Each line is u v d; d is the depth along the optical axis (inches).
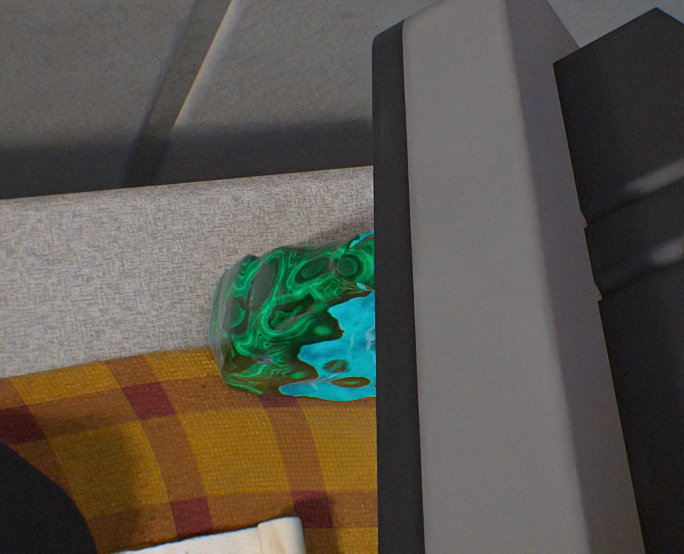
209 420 18.46
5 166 25.10
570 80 2.41
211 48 22.76
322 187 20.29
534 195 1.98
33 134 24.14
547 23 2.60
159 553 17.47
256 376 17.66
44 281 18.42
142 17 21.24
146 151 26.04
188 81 23.72
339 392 18.54
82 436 17.86
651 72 2.30
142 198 19.33
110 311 18.59
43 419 17.76
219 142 26.22
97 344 18.38
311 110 25.86
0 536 3.21
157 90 23.70
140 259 18.98
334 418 19.04
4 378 17.76
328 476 18.77
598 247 2.09
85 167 25.99
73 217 18.86
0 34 20.70
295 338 16.68
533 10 2.55
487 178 2.07
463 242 2.00
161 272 19.02
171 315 18.86
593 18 25.04
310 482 18.67
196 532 17.94
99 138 24.94
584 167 2.23
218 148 26.48
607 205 2.16
